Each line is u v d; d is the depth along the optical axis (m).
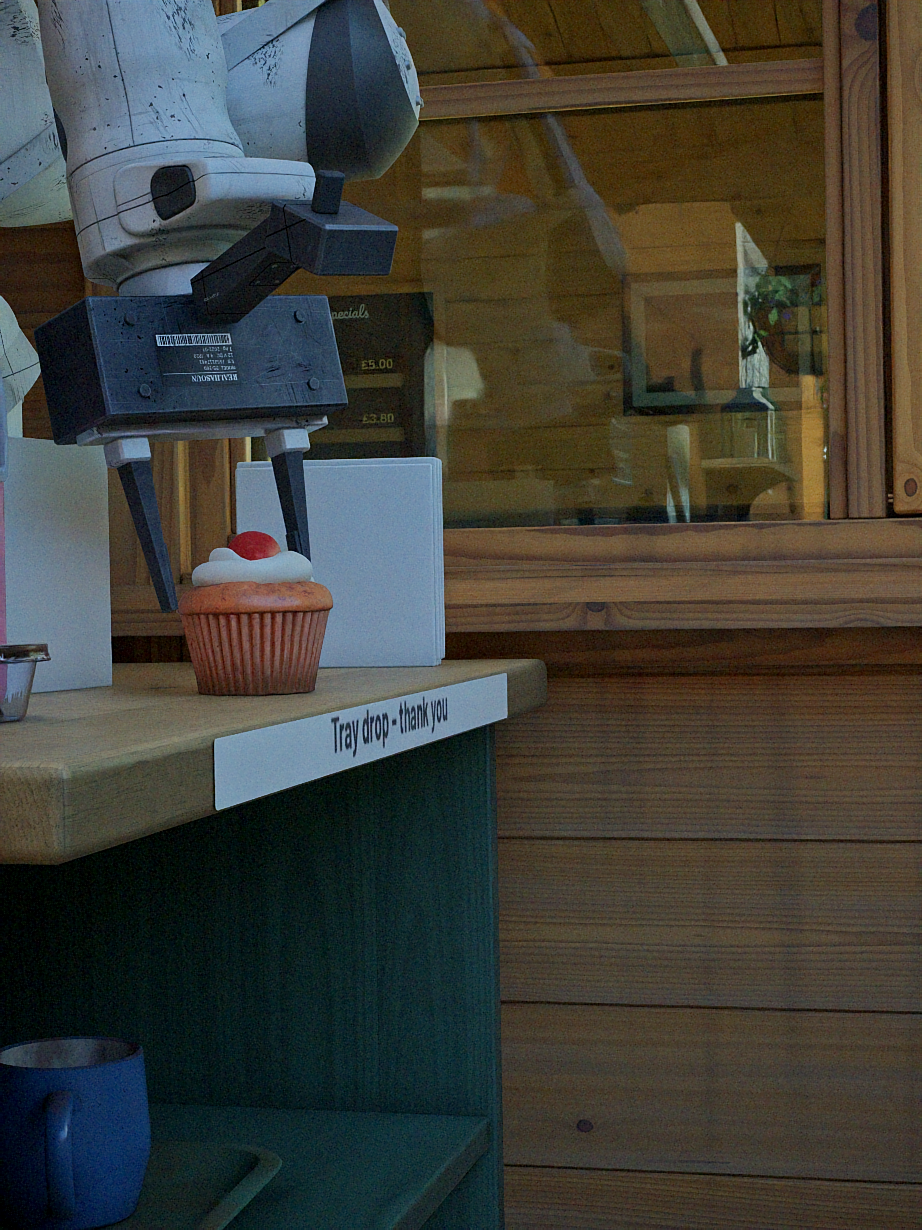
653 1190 1.445
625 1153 1.449
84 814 0.677
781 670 1.419
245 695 1.026
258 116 1.117
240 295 1.022
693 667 1.431
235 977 1.436
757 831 1.424
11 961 1.472
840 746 1.410
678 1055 1.439
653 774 1.439
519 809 1.460
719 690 1.427
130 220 1.025
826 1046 1.417
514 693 1.300
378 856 1.411
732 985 1.430
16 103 1.304
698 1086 1.437
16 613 1.066
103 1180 1.150
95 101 1.041
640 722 1.440
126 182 1.025
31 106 1.312
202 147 1.039
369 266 0.965
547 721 1.454
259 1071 1.433
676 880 1.437
